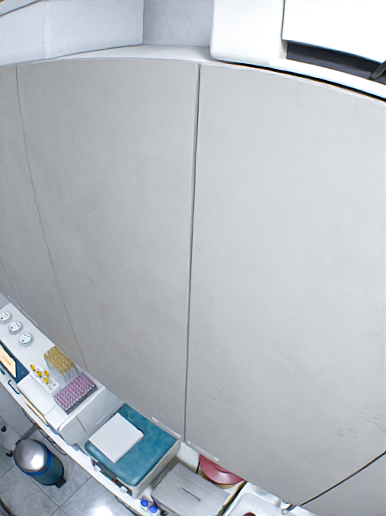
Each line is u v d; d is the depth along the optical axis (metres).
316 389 0.467
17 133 0.596
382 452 0.451
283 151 0.316
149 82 0.359
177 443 1.317
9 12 0.473
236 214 0.392
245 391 0.581
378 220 0.291
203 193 0.404
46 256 0.799
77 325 0.916
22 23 0.462
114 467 1.133
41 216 0.704
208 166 0.379
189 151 0.383
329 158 0.291
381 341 0.356
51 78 0.451
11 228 0.873
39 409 1.146
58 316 0.988
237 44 0.302
